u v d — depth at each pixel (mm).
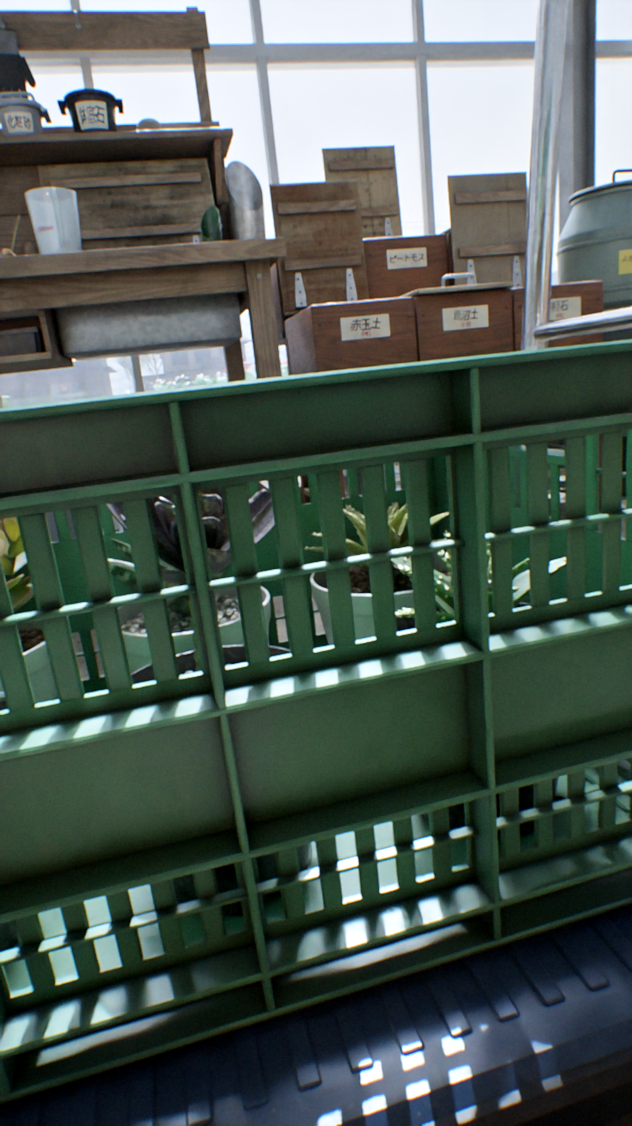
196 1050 281
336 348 1709
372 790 291
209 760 268
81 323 1713
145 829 268
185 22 2103
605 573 295
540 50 571
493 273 2124
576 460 278
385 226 2389
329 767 283
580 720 311
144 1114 258
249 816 279
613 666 308
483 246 2101
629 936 314
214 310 1781
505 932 310
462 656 266
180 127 2168
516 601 374
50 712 248
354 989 291
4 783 249
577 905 321
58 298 1544
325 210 1963
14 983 318
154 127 2059
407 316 1732
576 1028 274
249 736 270
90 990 278
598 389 273
